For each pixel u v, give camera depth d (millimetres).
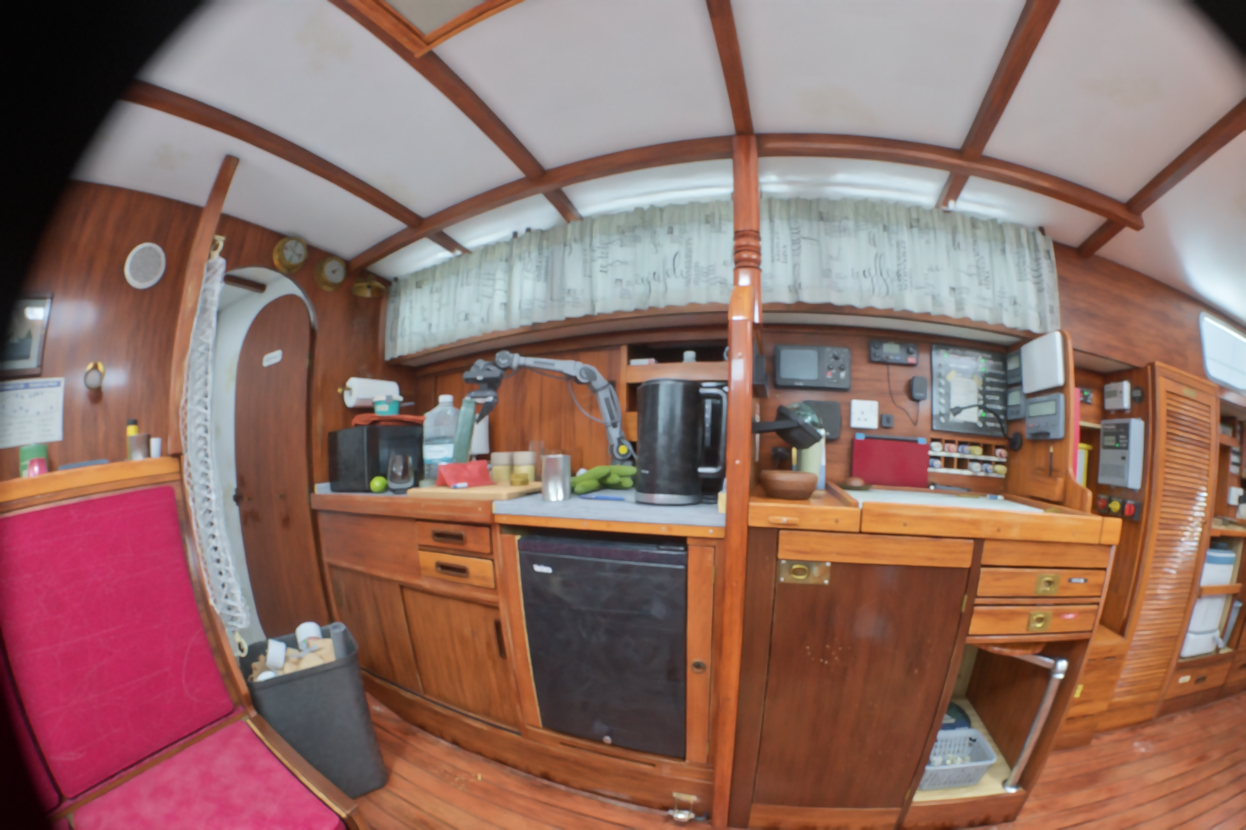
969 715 1205
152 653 317
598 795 1064
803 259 1014
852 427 1291
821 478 1219
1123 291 800
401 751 1073
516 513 933
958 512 711
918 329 1151
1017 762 809
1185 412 768
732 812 949
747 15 384
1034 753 794
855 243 971
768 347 1304
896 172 810
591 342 1425
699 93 621
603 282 1146
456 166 774
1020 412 1047
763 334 1299
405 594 1133
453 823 839
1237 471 890
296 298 1004
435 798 913
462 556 1050
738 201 774
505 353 1126
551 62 485
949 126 577
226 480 1149
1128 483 929
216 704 453
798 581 810
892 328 1188
